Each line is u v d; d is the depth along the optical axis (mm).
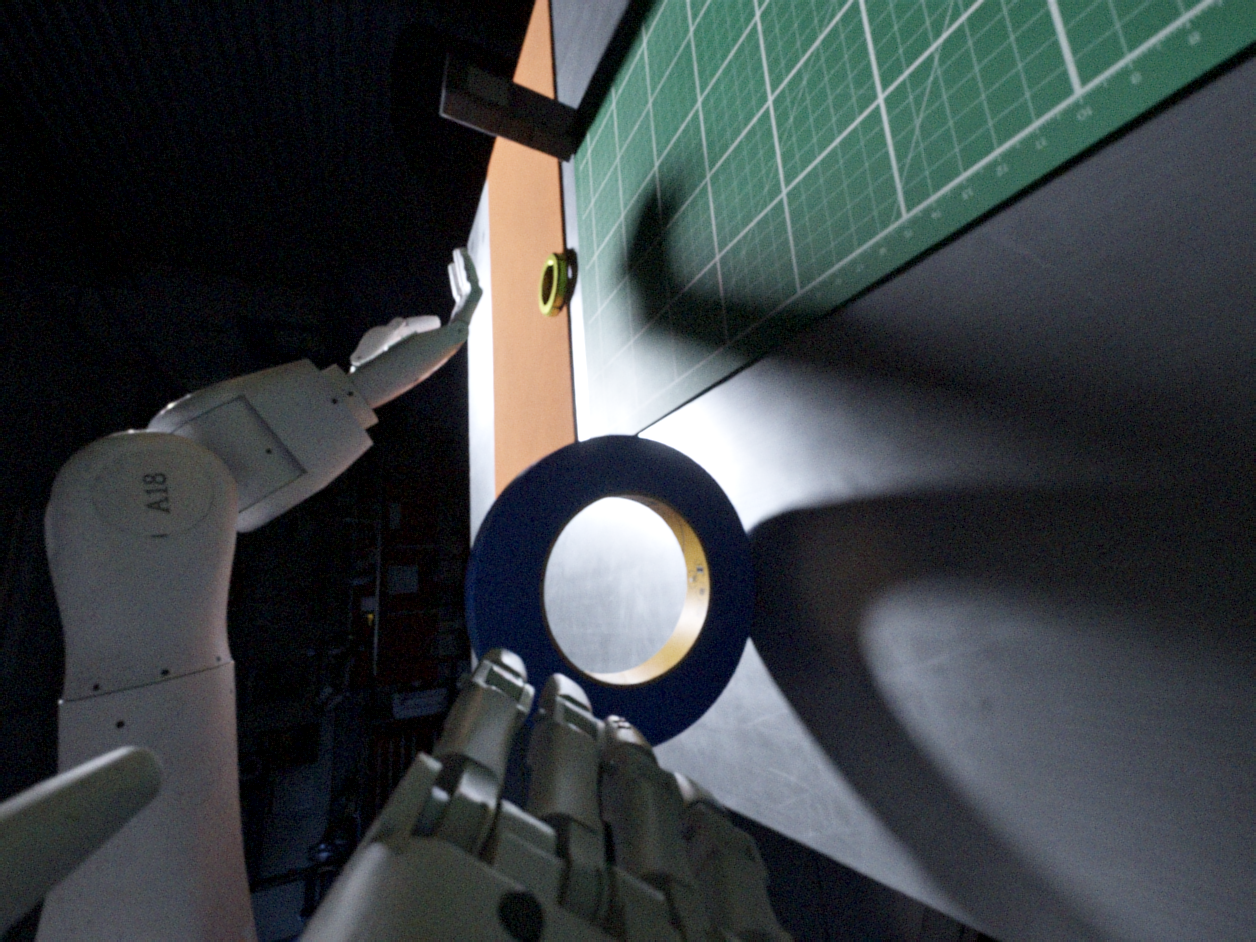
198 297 4437
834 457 210
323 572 7443
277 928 6327
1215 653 116
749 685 249
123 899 283
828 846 206
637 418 356
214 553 337
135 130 2950
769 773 236
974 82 164
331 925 53
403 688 7518
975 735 159
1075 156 141
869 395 196
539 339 562
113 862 285
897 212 186
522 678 130
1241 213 115
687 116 313
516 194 674
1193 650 119
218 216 3576
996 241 159
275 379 387
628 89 388
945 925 428
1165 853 122
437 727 3990
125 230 3652
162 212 3520
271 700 6829
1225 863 114
